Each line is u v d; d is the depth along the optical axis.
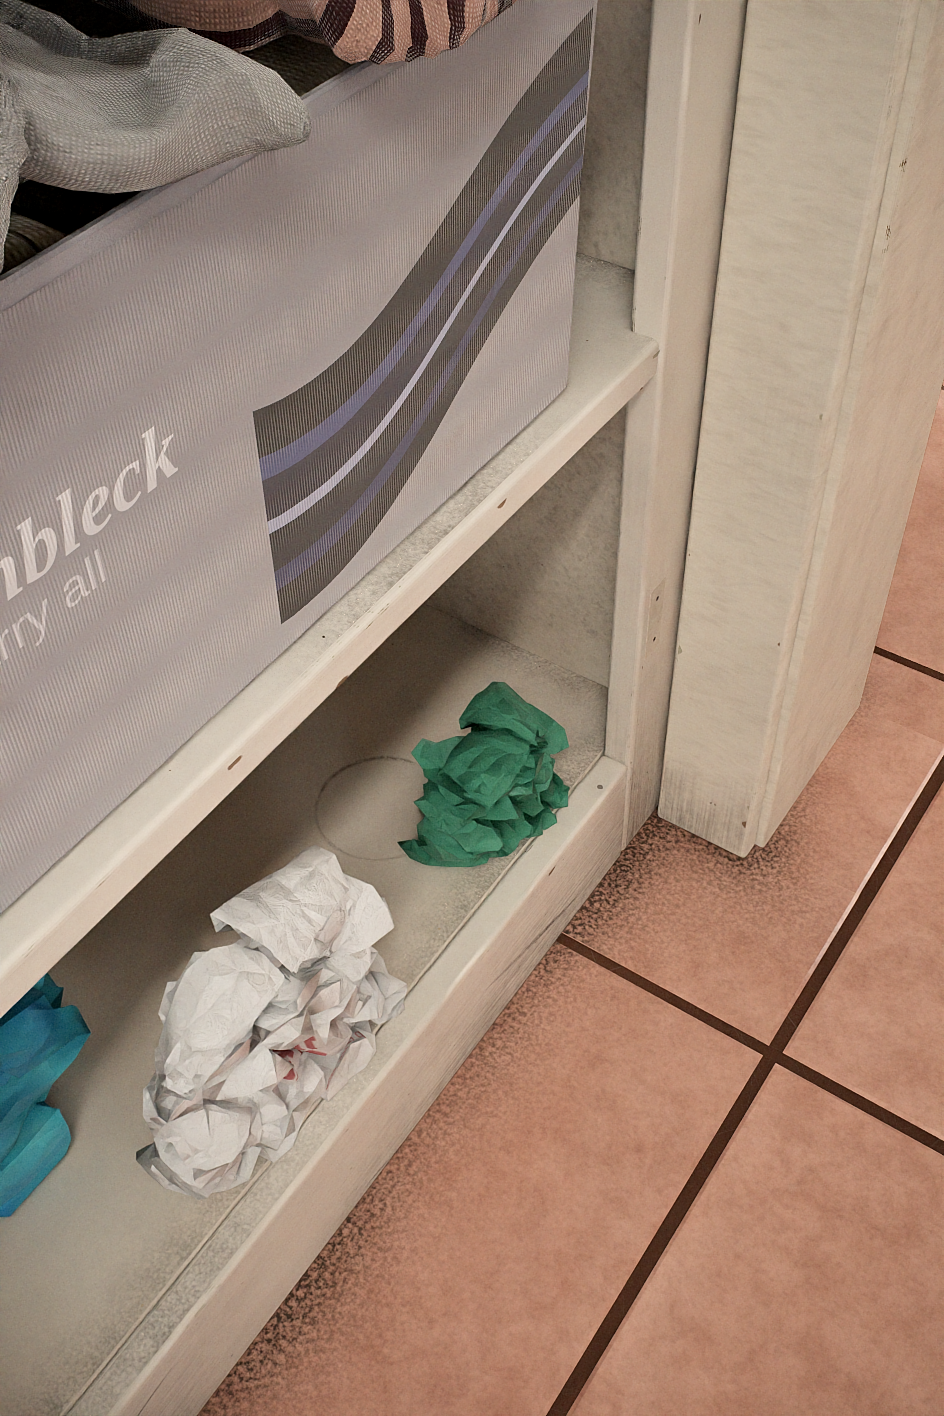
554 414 0.603
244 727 0.485
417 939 0.774
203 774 0.472
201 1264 0.656
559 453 0.599
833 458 0.691
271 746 0.498
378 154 0.421
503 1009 0.845
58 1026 0.639
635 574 0.745
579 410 0.605
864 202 0.582
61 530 0.376
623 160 0.648
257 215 0.387
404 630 0.939
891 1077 0.809
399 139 0.426
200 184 0.364
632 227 0.668
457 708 0.890
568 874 0.841
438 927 0.779
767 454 0.694
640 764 0.873
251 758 0.490
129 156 0.317
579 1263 0.742
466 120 0.452
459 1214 0.761
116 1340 0.633
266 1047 0.629
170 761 0.475
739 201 0.615
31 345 0.338
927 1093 0.802
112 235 0.346
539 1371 0.706
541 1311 0.725
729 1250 0.744
